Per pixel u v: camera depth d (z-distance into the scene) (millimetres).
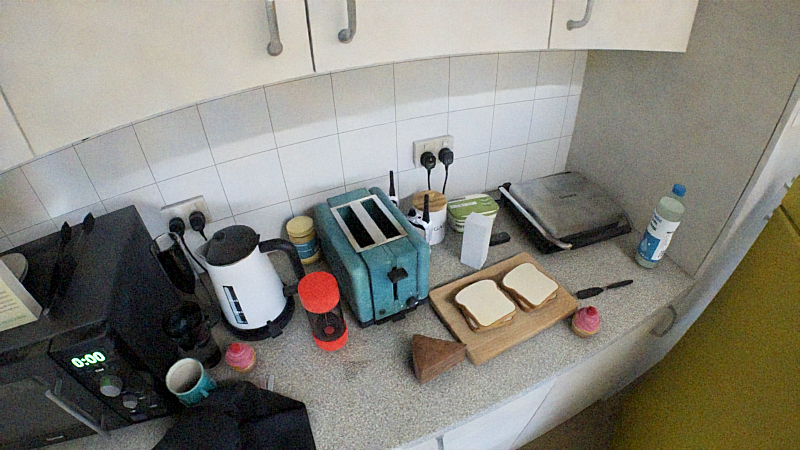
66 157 625
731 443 603
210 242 730
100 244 618
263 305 750
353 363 734
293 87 756
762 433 519
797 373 480
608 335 734
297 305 857
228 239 704
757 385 588
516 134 1072
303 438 610
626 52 844
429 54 493
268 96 747
